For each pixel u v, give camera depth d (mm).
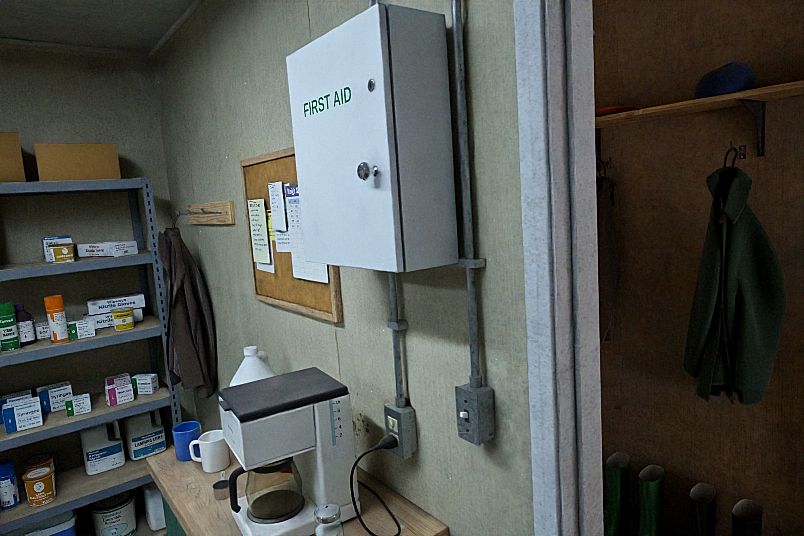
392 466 1374
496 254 986
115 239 2626
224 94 1966
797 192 1845
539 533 974
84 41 2428
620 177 2357
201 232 2415
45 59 2411
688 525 2318
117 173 2337
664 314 2279
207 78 2088
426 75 952
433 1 1030
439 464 1212
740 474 2118
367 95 941
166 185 2754
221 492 1380
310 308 1584
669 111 1980
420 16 935
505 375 1009
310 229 1180
